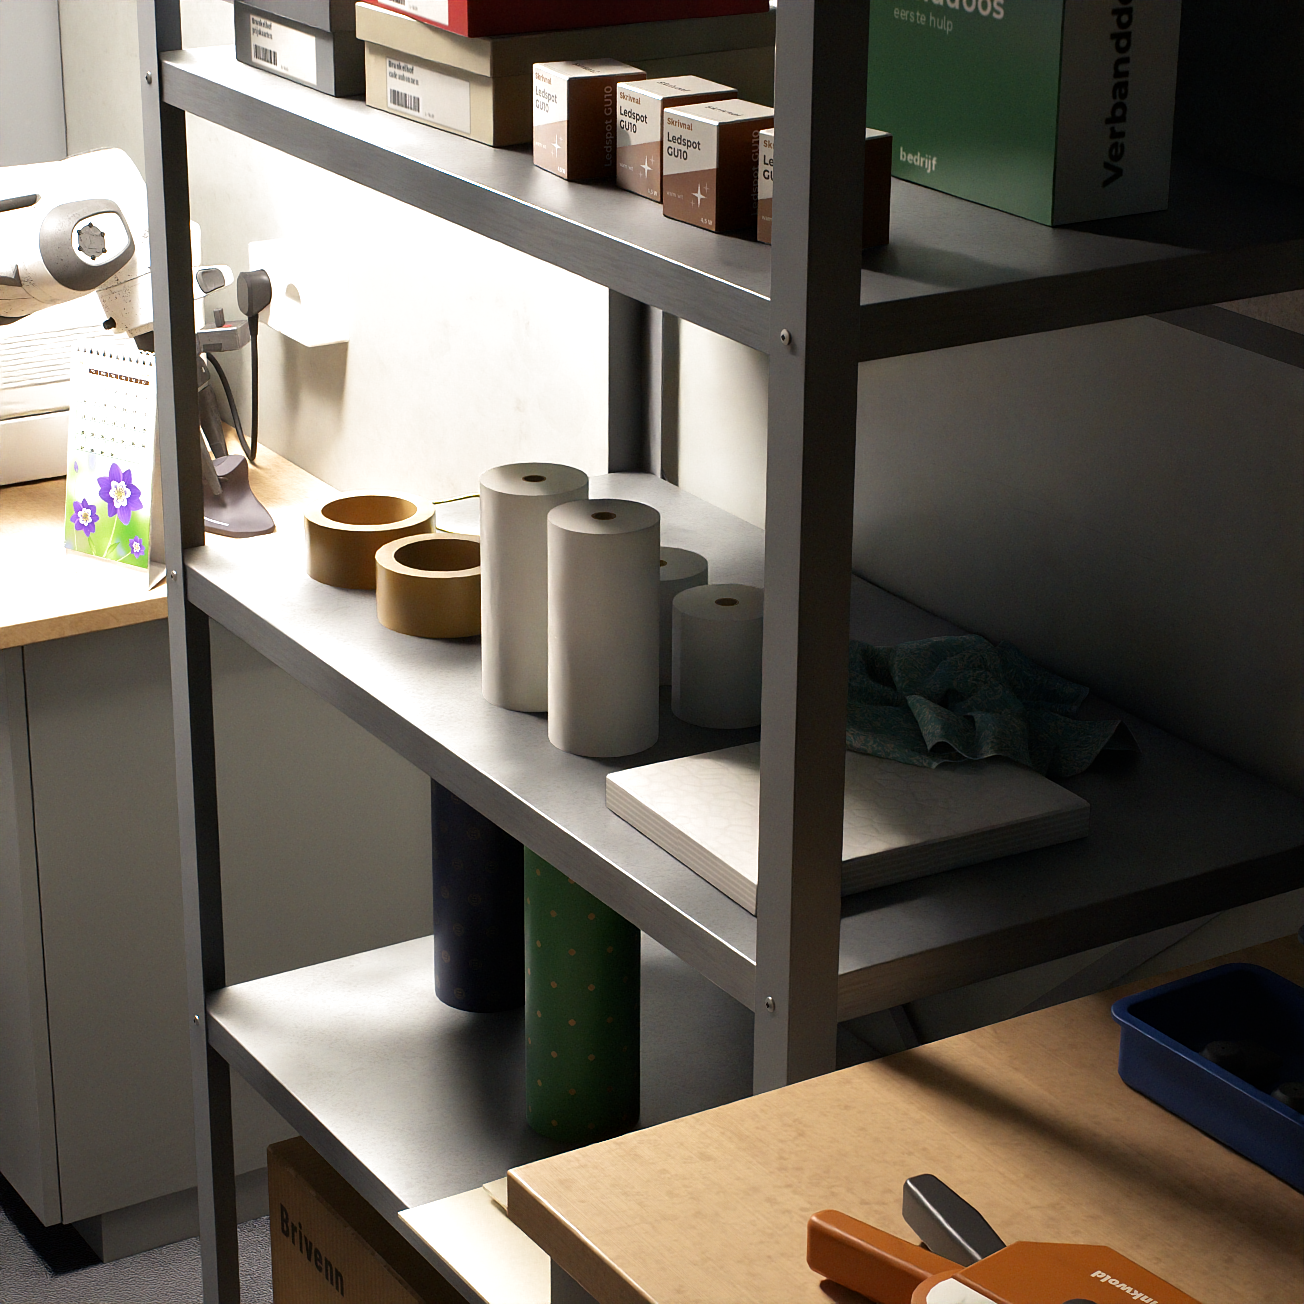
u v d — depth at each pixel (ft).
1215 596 6.923
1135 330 6.992
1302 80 6.393
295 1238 8.620
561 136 6.370
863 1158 5.410
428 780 10.596
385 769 10.489
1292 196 6.298
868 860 6.244
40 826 9.863
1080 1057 5.760
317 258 10.528
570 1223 5.203
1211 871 6.382
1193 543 6.955
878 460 7.959
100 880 10.039
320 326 10.464
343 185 10.357
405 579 7.575
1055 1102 5.601
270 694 10.160
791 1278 5.050
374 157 6.730
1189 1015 5.743
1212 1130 5.464
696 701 7.072
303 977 8.775
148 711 9.940
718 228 5.952
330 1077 8.233
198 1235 10.689
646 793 6.523
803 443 5.470
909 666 7.128
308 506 8.056
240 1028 8.487
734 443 8.542
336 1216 8.345
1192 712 7.066
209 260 11.443
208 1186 8.808
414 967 8.839
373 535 7.881
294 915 10.479
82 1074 10.232
